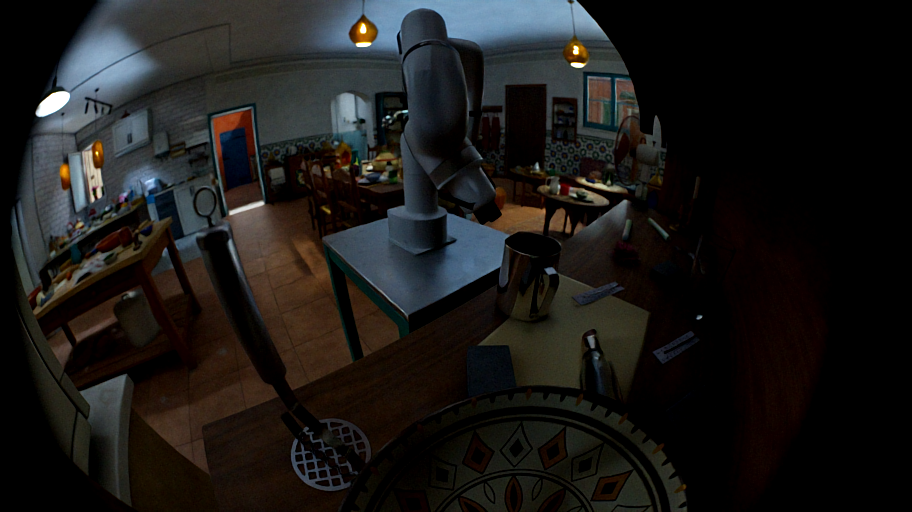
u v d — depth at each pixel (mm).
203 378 1131
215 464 157
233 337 1492
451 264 570
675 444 142
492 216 355
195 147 3427
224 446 181
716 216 571
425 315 453
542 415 180
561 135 4535
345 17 2621
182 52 1753
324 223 2683
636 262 513
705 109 218
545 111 4443
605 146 3772
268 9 1788
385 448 142
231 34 2017
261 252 2719
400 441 149
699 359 236
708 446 120
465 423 177
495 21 2940
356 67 4856
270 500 144
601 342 317
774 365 77
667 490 78
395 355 329
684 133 563
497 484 166
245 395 1099
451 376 296
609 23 91
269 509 135
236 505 125
